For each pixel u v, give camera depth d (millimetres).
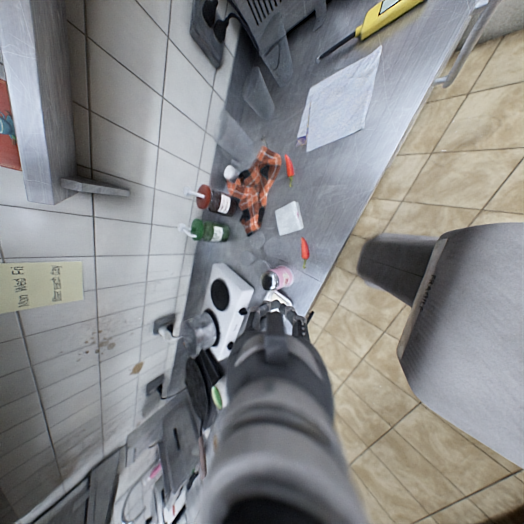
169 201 524
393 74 262
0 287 334
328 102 339
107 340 570
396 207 841
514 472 587
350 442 996
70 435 628
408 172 807
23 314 379
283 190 434
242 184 572
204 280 818
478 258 150
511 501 591
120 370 677
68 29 270
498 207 616
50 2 202
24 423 484
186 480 685
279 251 442
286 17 379
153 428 791
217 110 514
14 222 313
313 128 364
